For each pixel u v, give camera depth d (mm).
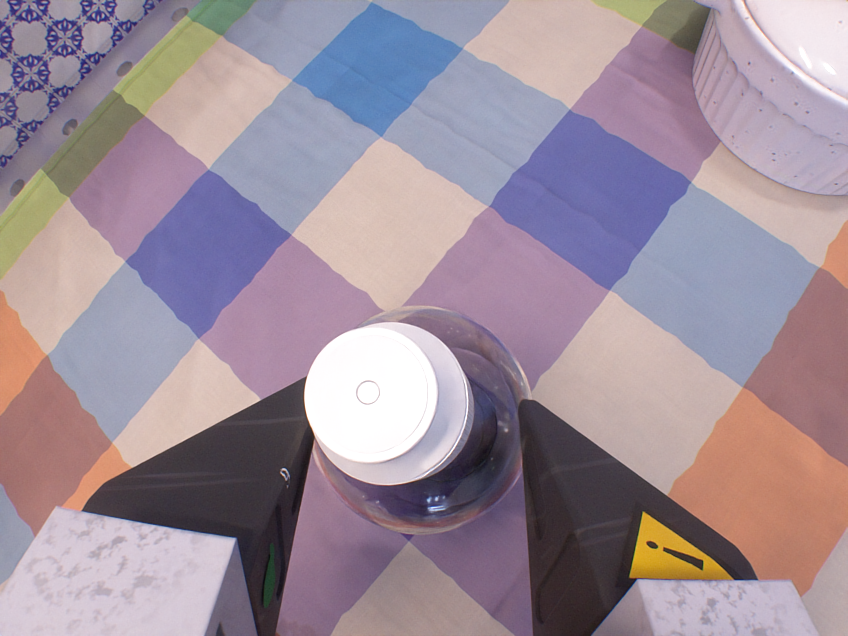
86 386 235
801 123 169
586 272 212
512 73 243
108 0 275
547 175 226
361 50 261
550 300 211
